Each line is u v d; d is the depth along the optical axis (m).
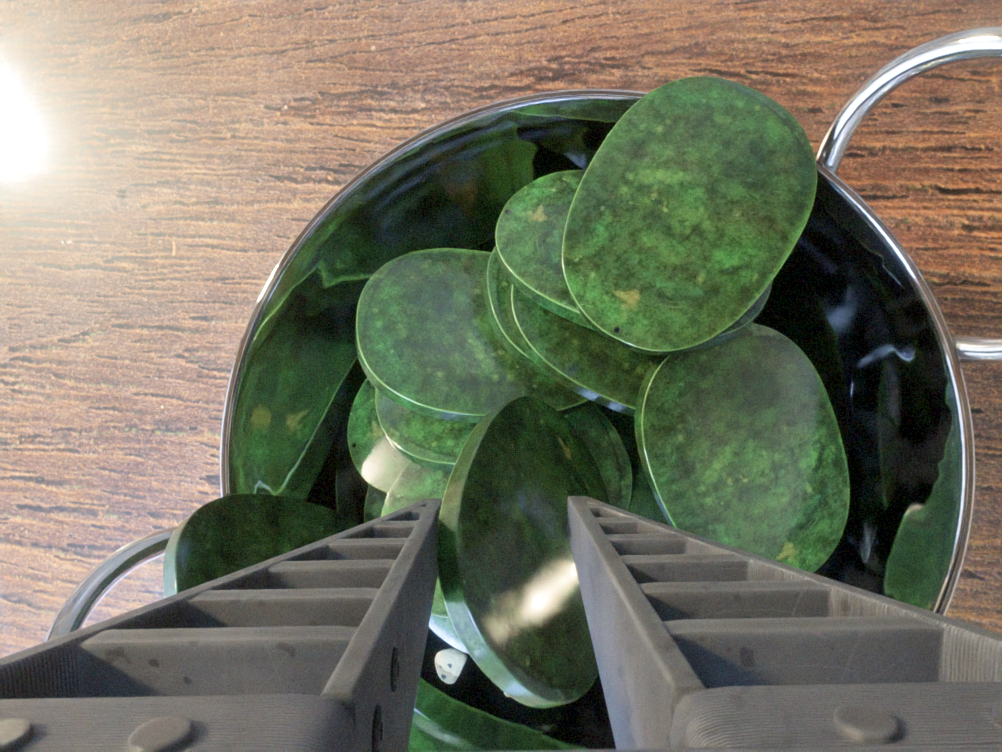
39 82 0.270
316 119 0.255
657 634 0.072
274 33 0.260
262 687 0.074
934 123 0.229
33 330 0.262
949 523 0.168
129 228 0.261
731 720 0.056
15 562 0.255
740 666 0.074
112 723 0.056
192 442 0.251
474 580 0.129
